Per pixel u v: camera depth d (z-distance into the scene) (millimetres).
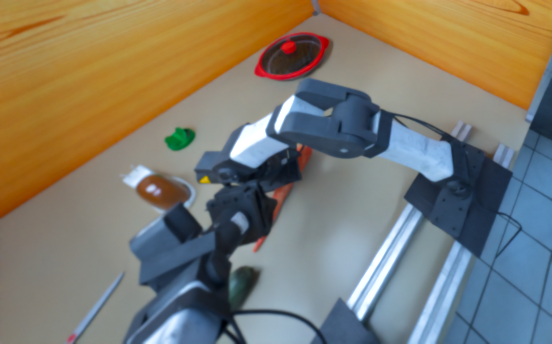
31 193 695
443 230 557
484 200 596
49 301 542
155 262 320
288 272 556
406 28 932
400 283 534
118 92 769
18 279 572
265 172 527
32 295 551
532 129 1688
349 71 974
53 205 681
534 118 1614
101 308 530
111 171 740
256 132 418
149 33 780
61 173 729
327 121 377
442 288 497
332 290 531
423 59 986
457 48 832
